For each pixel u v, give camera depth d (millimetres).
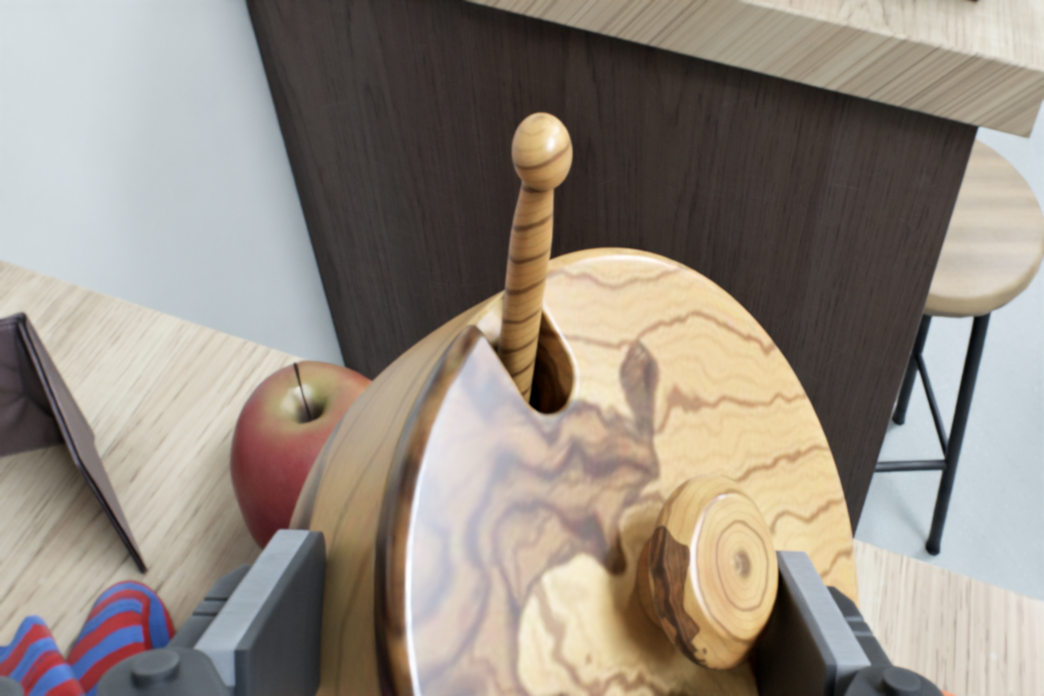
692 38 572
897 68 543
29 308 403
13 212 517
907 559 349
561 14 590
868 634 137
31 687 280
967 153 574
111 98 571
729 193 649
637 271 160
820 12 541
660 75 607
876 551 351
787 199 637
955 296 1029
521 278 131
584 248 725
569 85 634
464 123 684
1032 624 336
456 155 706
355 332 888
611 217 697
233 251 719
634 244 706
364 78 687
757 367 173
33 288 410
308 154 756
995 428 1577
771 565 140
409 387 147
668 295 163
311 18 667
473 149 697
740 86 594
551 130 115
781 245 663
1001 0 559
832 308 685
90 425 368
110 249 593
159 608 318
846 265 656
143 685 98
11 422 348
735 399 168
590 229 711
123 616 300
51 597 324
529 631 134
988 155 1181
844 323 690
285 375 312
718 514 136
